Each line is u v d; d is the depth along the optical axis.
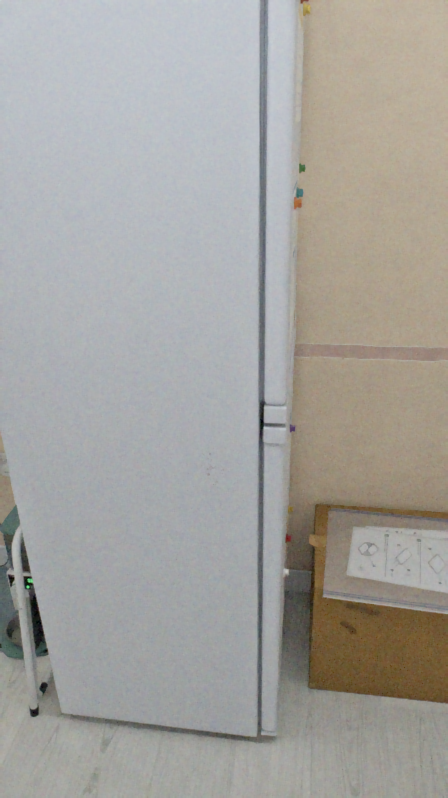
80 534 1.344
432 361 1.633
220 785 1.493
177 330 1.089
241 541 1.285
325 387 1.715
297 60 0.983
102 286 1.073
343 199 1.482
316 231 1.526
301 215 1.514
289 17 0.851
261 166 0.954
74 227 1.032
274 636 1.396
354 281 1.568
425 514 1.810
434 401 1.685
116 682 1.553
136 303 1.077
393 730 1.609
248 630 1.400
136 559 1.353
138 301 1.075
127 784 1.502
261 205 0.981
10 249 1.067
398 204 1.469
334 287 1.583
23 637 1.531
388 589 1.542
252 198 0.967
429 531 1.739
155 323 1.089
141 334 1.103
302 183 1.480
